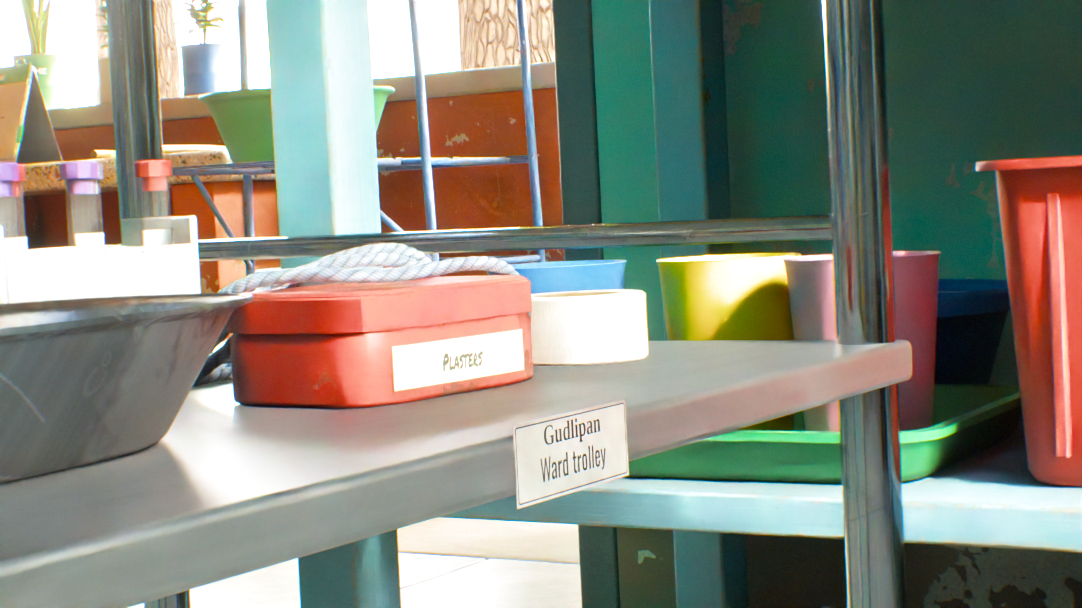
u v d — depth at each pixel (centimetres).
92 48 1550.9
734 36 132.3
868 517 73.3
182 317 49.0
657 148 128.9
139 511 40.2
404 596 153.3
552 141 375.1
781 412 64.0
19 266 74.4
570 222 140.2
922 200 126.1
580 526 141.7
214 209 348.5
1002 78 122.7
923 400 89.2
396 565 97.2
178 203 382.1
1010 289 81.7
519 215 380.3
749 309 94.7
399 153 394.5
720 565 128.8
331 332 58.5
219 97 330.9
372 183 95.8
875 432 73.0
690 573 130.0
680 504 85.6
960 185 124.6
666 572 138.3
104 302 57.6
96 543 37.2
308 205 94.1
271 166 345.7
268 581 162.4
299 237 88.0
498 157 370.7
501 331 63.3
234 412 59.4
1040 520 77.0
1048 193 79.8
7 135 420.1
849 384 68.9
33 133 429.3
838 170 72.9
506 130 380.5
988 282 117.9
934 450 84.7
